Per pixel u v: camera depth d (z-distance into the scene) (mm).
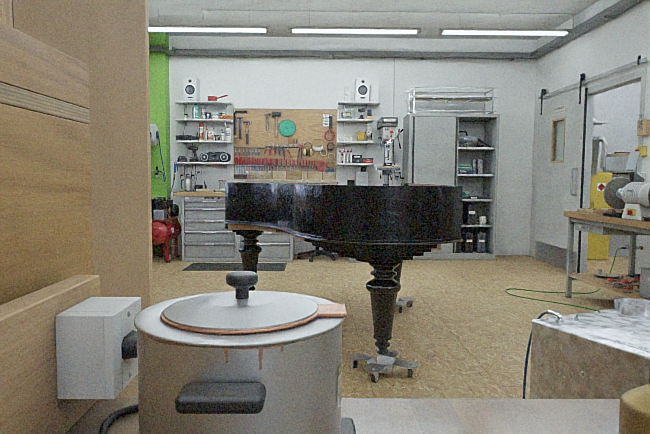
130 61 1061
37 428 428
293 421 335
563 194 6455
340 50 7397
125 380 486
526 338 3627
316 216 2927
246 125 7413
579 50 6218
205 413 297
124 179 1032
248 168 7485
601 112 7497
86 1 857
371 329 3817
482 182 7541
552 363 913
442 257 7133
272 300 385
